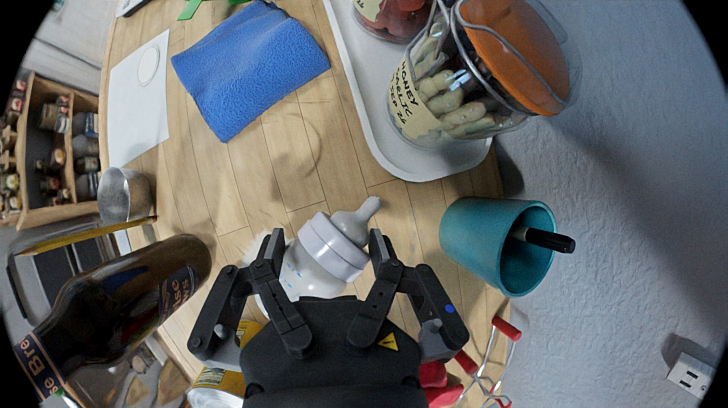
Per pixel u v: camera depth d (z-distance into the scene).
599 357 0.112
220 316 0.083
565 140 0.133
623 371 0.077
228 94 0.141
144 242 0.164
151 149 0.153
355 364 0.076
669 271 0.051
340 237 0.146
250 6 0.142
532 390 0.221
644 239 0.075
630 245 0.088
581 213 0.136
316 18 0.169
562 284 0.170
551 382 0.181
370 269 0.217
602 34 0.057
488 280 0.150
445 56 0.078
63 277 0.333
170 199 0.167
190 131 0.163
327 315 0.096
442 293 0.114
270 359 0.072
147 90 0.138
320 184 0.197
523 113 0.086
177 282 0.117
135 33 0.111
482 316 0.260
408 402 0.050
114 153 0.138
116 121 0.132
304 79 0.165
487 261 0.144
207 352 0.066
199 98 0.141
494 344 0.278
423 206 0.219
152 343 0.886
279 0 0.155
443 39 0.067
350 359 0.078
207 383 0.103
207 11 0.137
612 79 0.069
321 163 0.194
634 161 0.075
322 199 0.199
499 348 0.283
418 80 0.102
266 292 0.095
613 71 0.065
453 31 0.074
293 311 0.089
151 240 0.166
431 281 0.122
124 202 0.150
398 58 0.189
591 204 0.123
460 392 0.260
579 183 0.131
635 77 0.050
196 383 0.103
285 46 0.138
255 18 0.144
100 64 0.422
